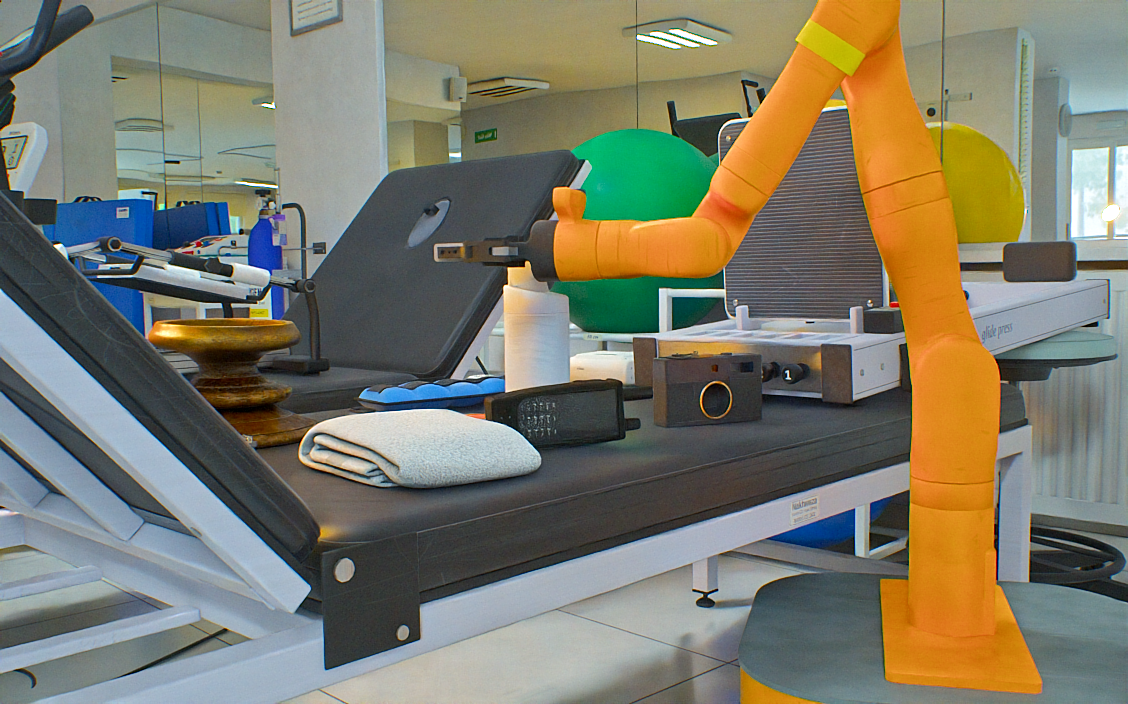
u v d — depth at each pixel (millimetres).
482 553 956
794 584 1471
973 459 1207
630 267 1301
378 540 868
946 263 1241
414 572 895
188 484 752
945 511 1218
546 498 1027
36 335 674
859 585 1462
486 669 2007
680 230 1263
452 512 952
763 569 2642
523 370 1477
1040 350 2039
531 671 1994
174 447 748
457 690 1909
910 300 1270
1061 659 1179
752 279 1828
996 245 2729
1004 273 2389
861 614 1340
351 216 4518
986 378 1195
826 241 1723
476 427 1100
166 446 744
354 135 4459
